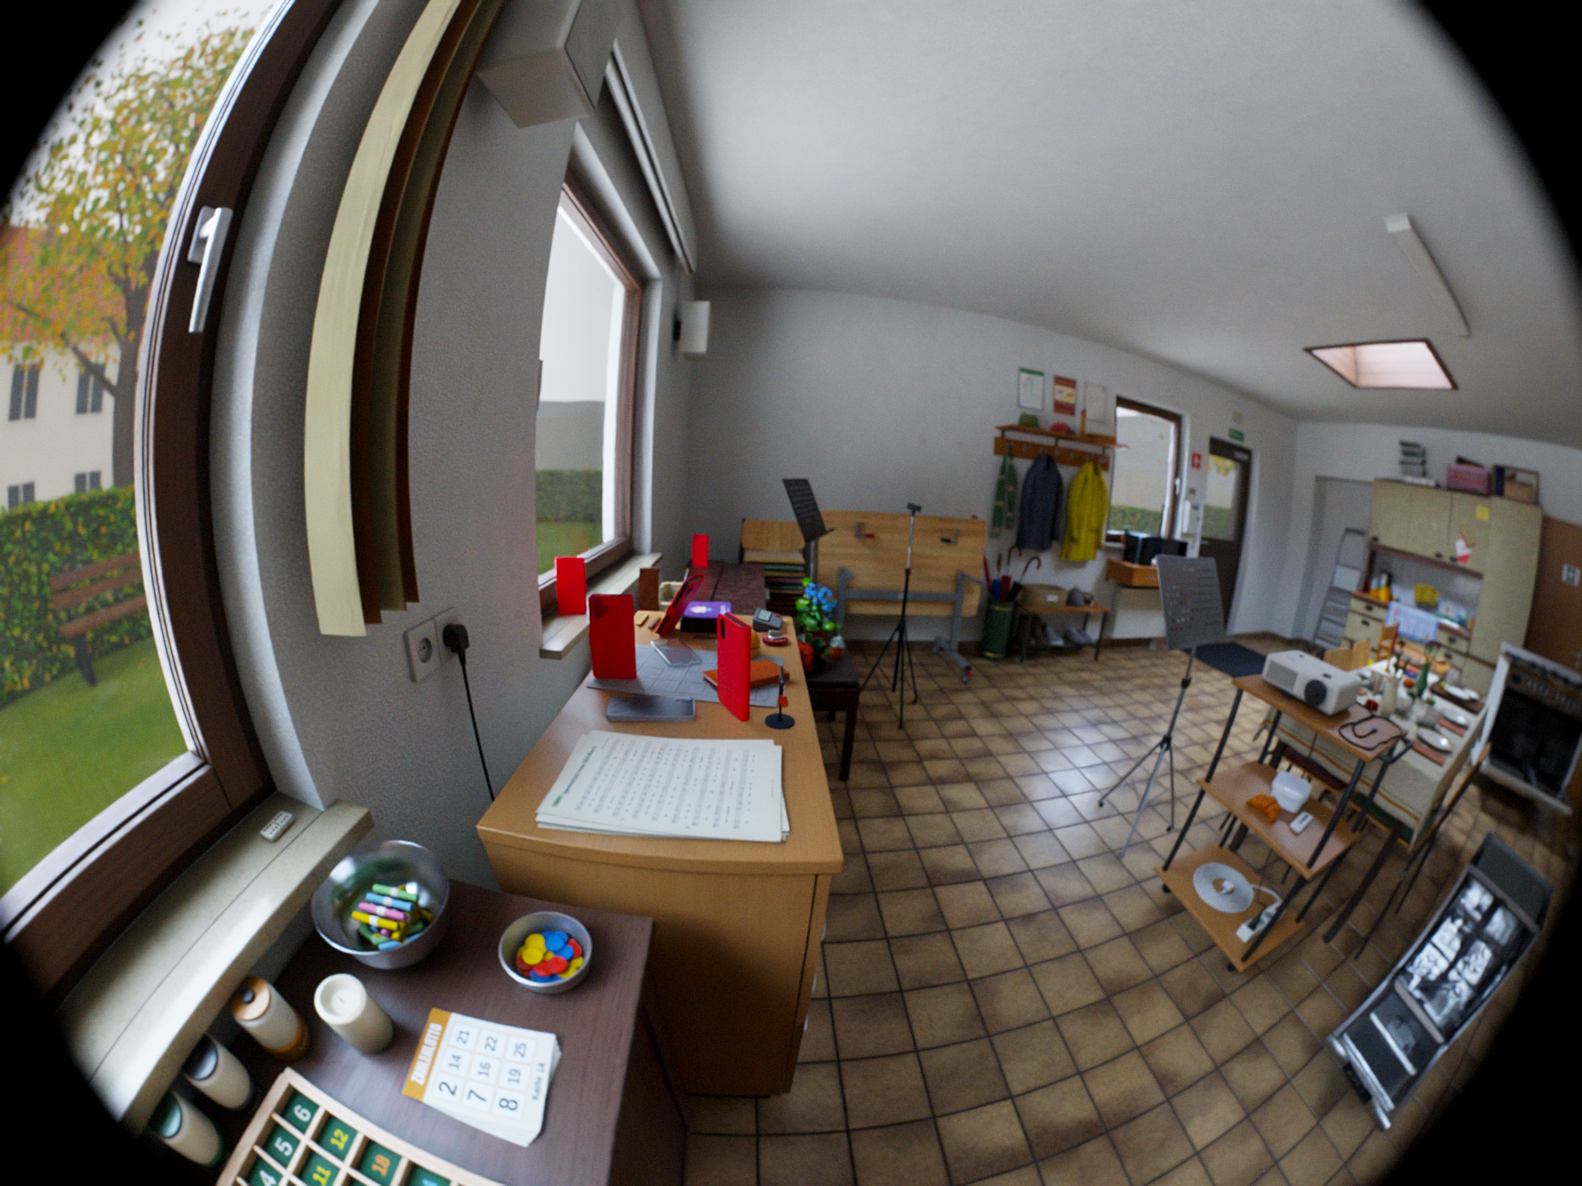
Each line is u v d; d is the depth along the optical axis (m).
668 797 0.570
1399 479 2.064
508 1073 0.225
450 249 0.549
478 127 0.491
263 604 0.313
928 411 3.349
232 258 0.226
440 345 0.593
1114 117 0.873
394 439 0.421
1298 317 1.523
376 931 0.294
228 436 0.273
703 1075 0.628
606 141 1.030
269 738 0.346
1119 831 1.564
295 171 0.215
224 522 0.291
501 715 0.872
